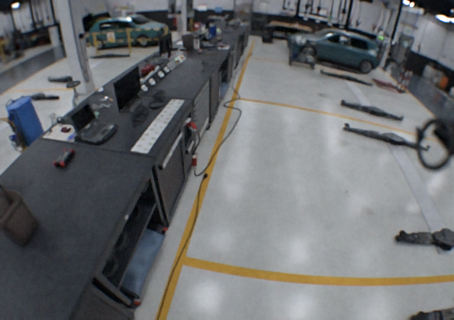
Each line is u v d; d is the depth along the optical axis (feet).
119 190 4.802
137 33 27.020
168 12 36.897
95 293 3.467
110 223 4.135
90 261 3.469
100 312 3.657
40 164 5.284
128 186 4.910
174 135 7.051
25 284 2.853
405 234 7.037
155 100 8.049
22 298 2.646
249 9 48.518
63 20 12.118
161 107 7.727
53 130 6.589
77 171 5.170
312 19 10.686
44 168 5.174
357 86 20.716
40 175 4.964
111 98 8.345
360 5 28.975
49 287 2.937
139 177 5.141
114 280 4.628
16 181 4.716
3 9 11.712
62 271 3.219
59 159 5.263
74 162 5.419
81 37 13.575
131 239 5.537
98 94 8.700
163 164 6.254
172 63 11.043
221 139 11.983
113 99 8.269
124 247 5.255
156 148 5.976
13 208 3.123
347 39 23.483
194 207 8.606
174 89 8.937
